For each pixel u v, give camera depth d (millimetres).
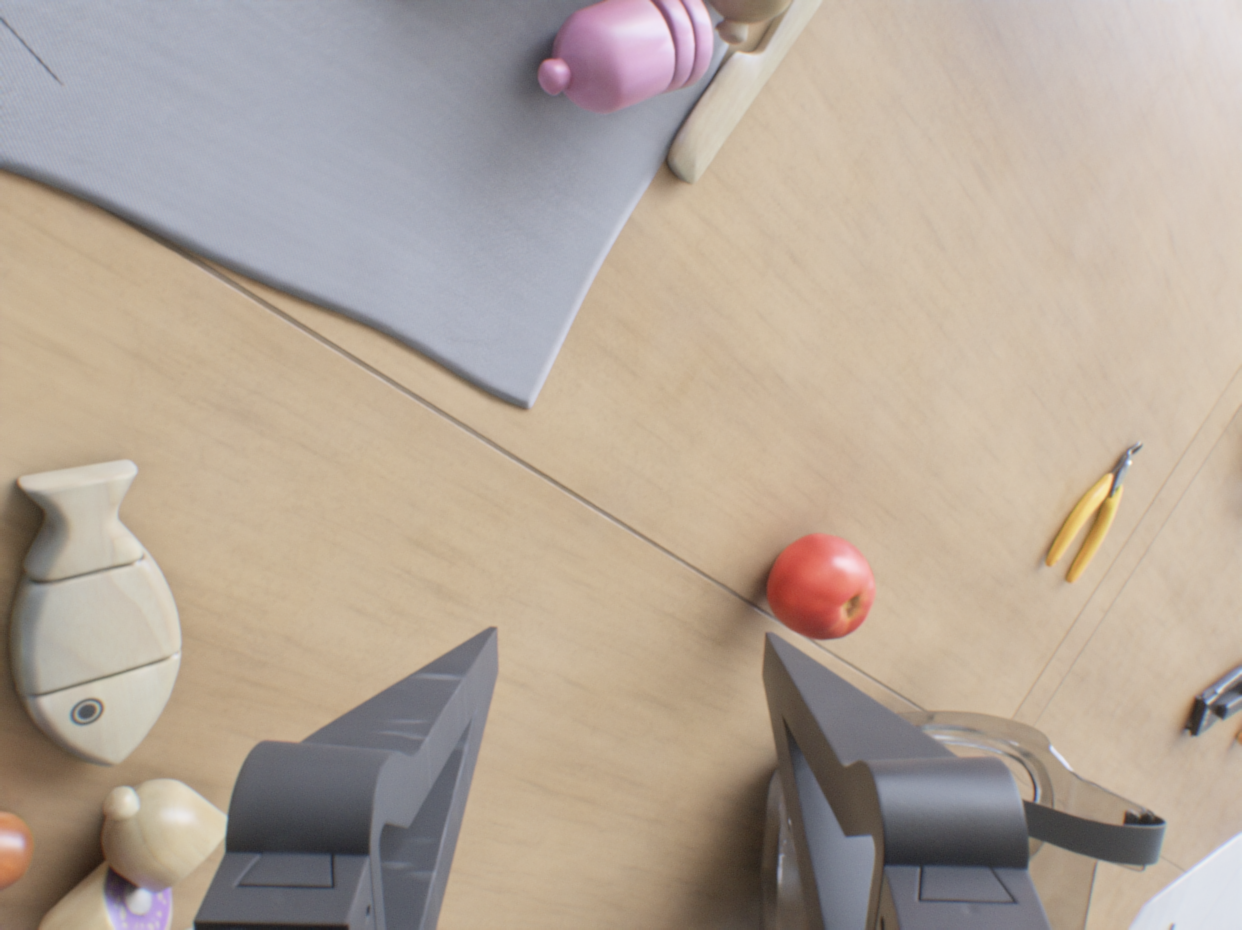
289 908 147
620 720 675
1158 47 748
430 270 479
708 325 593
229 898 149
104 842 468
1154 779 1323
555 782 661
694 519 646
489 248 493
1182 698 1274
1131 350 886
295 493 482
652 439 601
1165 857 1472
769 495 679
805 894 199
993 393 788
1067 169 738
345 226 448
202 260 420
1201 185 853
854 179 618
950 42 623
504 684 604
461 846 632
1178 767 1361
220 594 479
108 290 404
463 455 528
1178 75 776
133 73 381
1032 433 842
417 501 523
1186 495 1061
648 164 527
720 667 716
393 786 165
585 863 709
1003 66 659
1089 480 928
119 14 372
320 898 149
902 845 156
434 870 192
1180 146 813
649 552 634
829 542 676
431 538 536
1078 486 920
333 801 157
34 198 378
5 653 432
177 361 429
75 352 405
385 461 503
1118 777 1245
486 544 558
